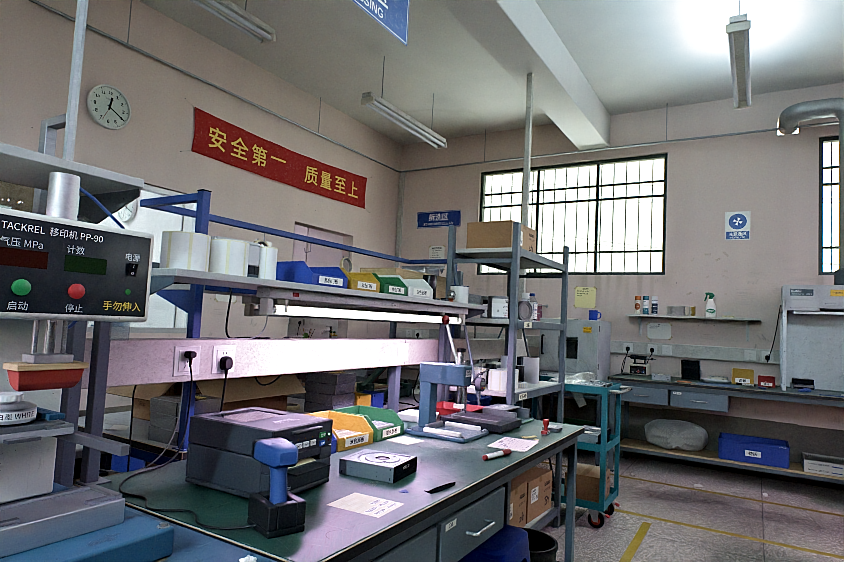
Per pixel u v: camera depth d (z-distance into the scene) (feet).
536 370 10.691
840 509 13.107
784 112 15.373
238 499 4.189
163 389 6.576
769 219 16.205
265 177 16.717
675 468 16.301
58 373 2.986
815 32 13.143
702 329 16.858
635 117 18.388
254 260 6.579
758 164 16.463
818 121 15.793
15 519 2.763
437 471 5.263
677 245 17.410
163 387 6.615
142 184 3.916
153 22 13.580
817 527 11.752
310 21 13.802
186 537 3.441
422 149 22.588
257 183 16.451
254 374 5.997
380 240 21.852
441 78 16.644
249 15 11.130
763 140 16.449
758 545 10.557
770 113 16.414
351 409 7.095
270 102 16.860
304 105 18.123
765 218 16.258
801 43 13.661
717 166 17.018
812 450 15.225
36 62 11.389
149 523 3.209
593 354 16.410
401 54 15.272
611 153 18.691
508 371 8.855
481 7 10.846
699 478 15.297
